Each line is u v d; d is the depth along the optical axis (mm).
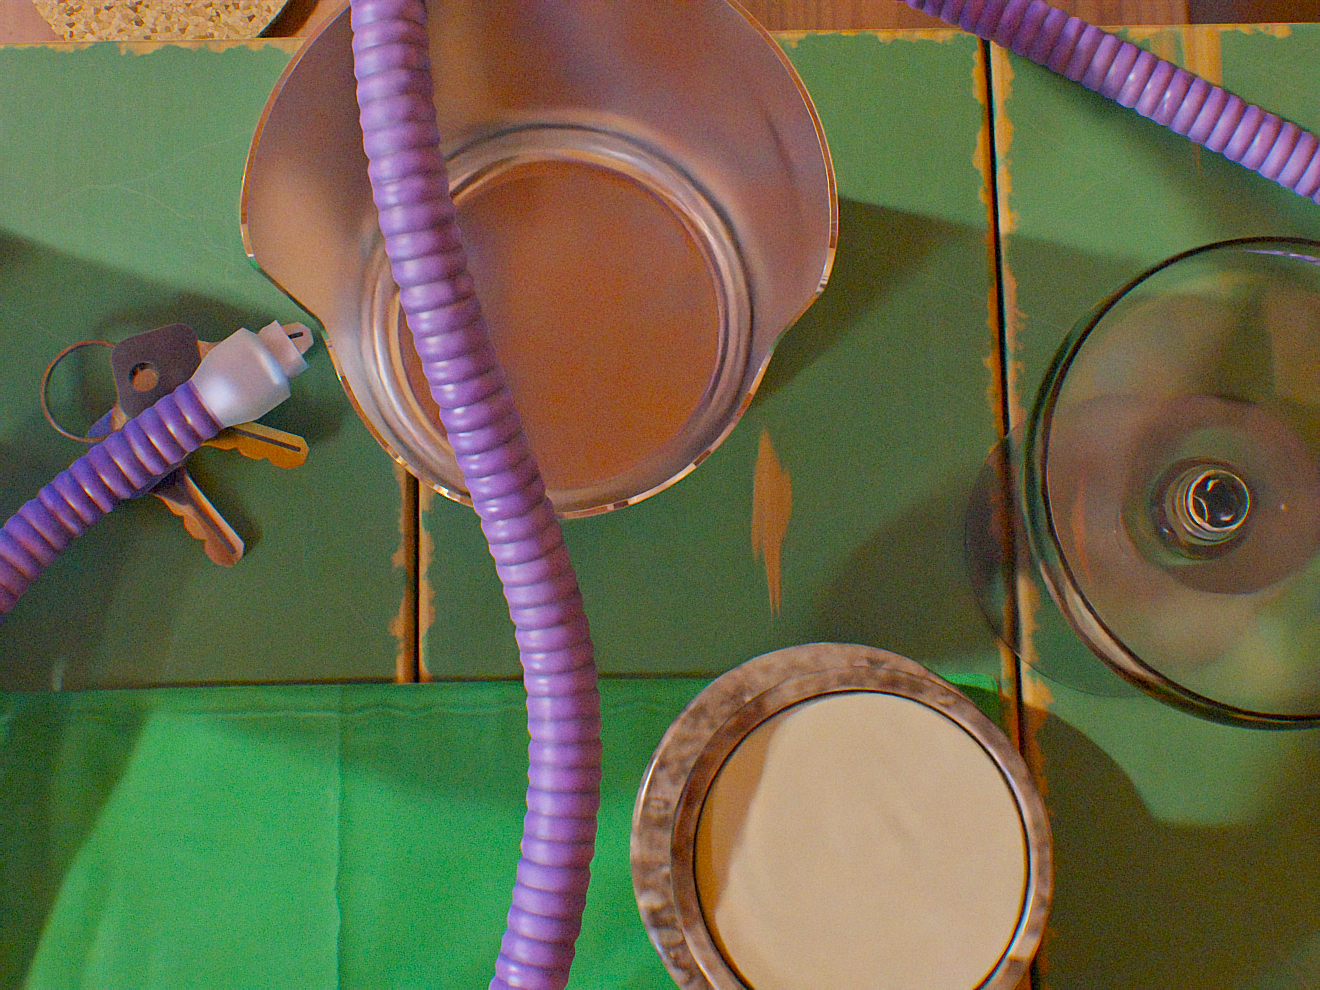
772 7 821
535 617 486
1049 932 587
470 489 483
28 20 817
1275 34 633
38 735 593
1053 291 619
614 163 618
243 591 601
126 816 589
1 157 623
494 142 613
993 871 506
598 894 587
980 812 508
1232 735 597
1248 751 596
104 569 602
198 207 621
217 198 621
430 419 606
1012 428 612
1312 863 591
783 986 501
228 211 620
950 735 511
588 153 618
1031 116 628
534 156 618
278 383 587
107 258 618
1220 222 623
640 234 616
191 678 597
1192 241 622
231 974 582
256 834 589
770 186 545
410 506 607
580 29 544
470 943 584
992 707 597
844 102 628
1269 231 622
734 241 606
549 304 612
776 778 509
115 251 618
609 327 611
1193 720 598
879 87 629
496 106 590
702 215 614
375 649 599
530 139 615
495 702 596
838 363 614
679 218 616
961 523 607
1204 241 622
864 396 613
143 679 597
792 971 501
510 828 590
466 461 479
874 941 503
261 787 591
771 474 609
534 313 612
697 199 613
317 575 602
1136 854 591
